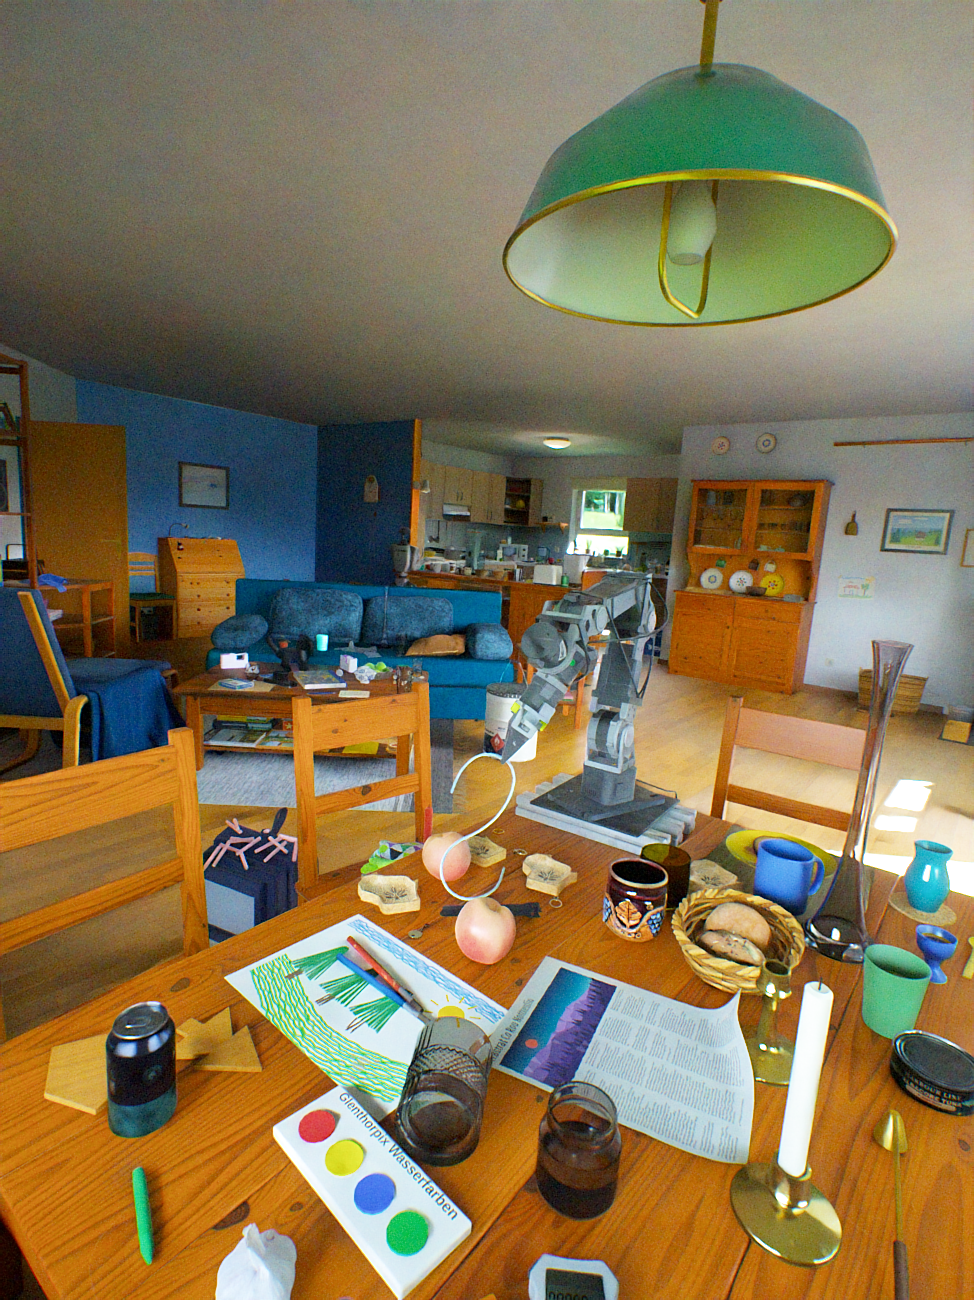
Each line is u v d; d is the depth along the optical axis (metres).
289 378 5.932
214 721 3.854
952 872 2.906
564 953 0.939
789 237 0.837
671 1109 0.690
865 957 0.831
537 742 4.379
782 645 6.248
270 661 4.453
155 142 2.286
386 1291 0.510
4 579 5.071
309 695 3.416
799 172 0.568
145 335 4.788
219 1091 0.679
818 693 6.460
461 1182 0.600
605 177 0.603
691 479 7.109
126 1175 0.587
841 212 0.761
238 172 2.451
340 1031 0.769
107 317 4.399
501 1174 0.609
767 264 0.870
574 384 5.488
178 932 2.157
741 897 1.013
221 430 7.732
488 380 5.535
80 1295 0.496
